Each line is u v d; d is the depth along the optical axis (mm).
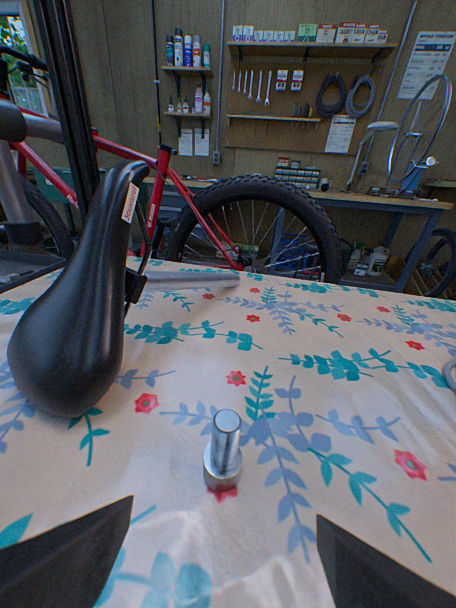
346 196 1819
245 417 235
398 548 159
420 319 430
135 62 2153
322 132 2145
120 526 76
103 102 2342
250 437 218
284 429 227
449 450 220
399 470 202
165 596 134
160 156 751
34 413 224
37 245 647
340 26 1779
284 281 540
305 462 202
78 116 455
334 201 1877
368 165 2183
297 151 2265
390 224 2427
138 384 261
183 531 159
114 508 75
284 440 217
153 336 335
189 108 2248
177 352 310
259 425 229
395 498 184
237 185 744
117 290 228
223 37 1978
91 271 221
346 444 218
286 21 1874
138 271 261
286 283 531
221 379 275
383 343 359
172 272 332
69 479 180
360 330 385
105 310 217
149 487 179
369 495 184
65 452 196
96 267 220
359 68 1913
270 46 1829
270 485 185
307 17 1846
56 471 184
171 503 171
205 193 773
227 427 155
